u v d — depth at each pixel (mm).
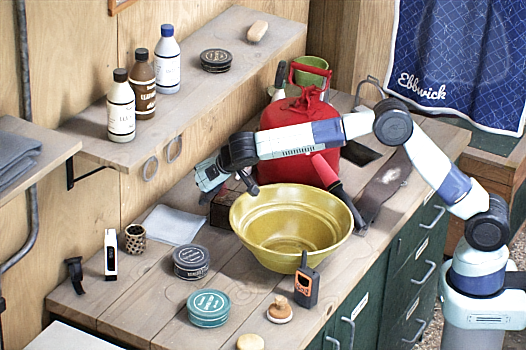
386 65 4764
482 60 3678
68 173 2860
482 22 3632
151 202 3302
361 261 3134
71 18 2679
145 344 2836
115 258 2966
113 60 2894
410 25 3773
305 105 3322
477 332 3198
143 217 3244
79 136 2735
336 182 3236
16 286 2814
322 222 3147
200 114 2873
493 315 3131
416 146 2976
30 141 2377
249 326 2888
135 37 2954
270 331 2877
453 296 3143
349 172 3495
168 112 2850
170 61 2871
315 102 3372
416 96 3842
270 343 2840
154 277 3027
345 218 3092
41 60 2624
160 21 3041
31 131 2511
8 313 2818
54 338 2758
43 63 2635
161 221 3222
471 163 4314
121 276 3022
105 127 2775
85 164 2925
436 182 3014
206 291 2926
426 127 3741
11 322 2842
